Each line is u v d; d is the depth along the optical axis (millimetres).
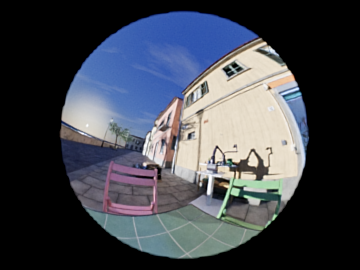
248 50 1169
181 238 69
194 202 1055
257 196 226
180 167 3198
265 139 996
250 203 638
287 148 491
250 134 1341
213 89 2934
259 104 1204
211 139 2335
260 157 1003
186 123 4048
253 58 1103
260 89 1147
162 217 155
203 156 2386
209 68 3327
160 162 5569
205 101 3199
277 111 765
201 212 204
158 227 102
